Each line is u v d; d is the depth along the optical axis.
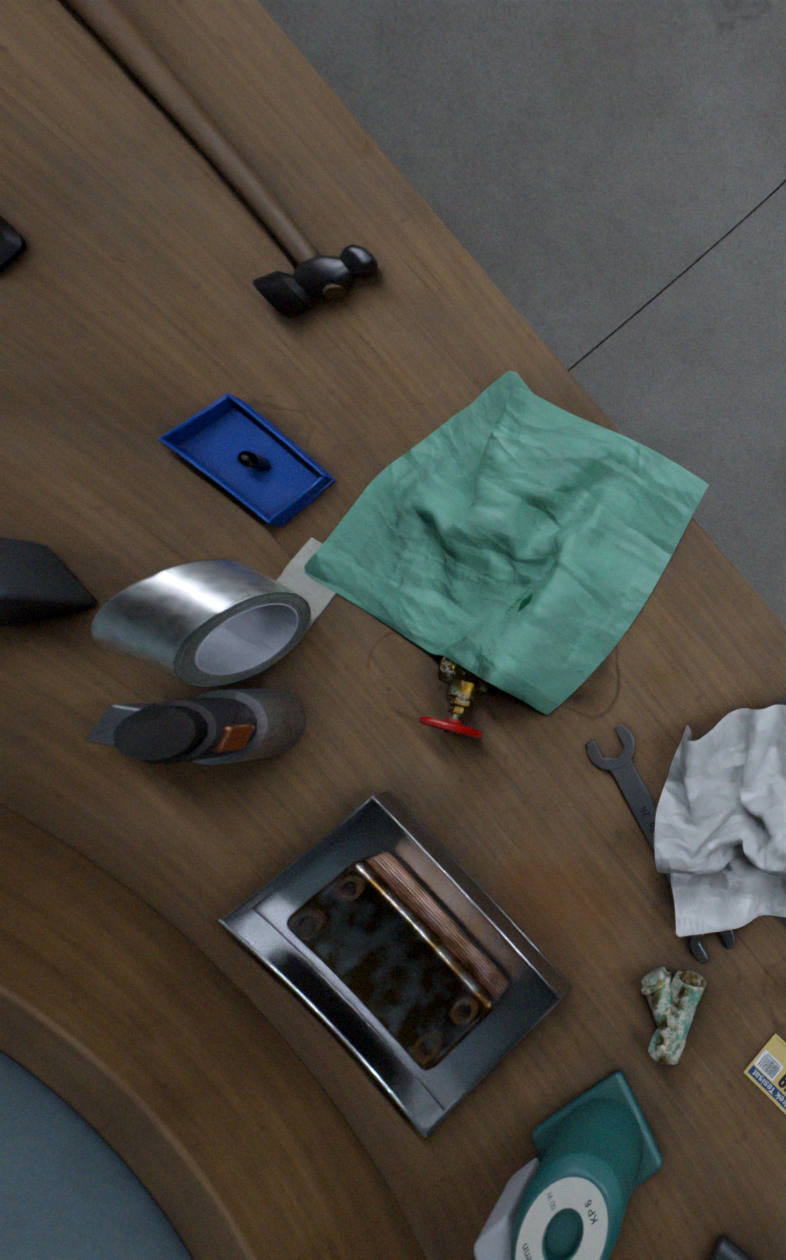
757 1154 0.698
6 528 0.719
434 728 0.713
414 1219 0.698
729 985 0.703
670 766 0.711
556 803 0.710
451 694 0.679
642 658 0.715
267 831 0.710
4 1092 0.619
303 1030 0.703
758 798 0.686
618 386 1.618
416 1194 0.698
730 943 0.698
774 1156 0.698
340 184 0.731
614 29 1.643
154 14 0.734
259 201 0.709
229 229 0.729
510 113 1.637
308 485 0.717
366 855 0.705
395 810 0.690
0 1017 0.627
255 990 0.705
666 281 1.626
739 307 1.624
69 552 0.719
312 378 0.725
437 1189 0.698
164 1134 0.623
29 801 0.711
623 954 0.705
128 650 0.624
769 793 0.685
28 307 0.726
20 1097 0.620
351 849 0.705
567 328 1.622
